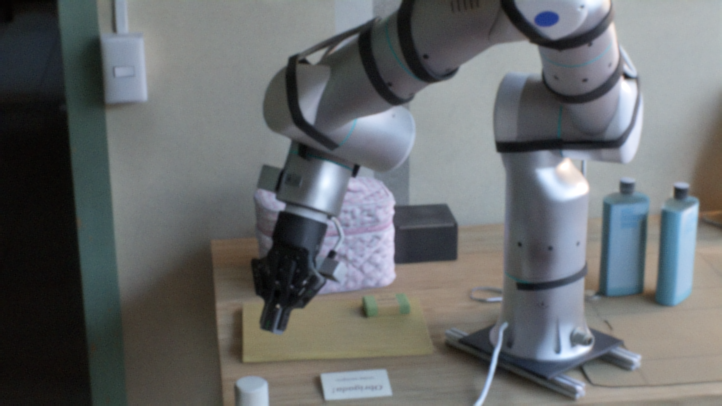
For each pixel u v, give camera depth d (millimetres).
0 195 5475
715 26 2655
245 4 2522
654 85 2679
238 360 2163
